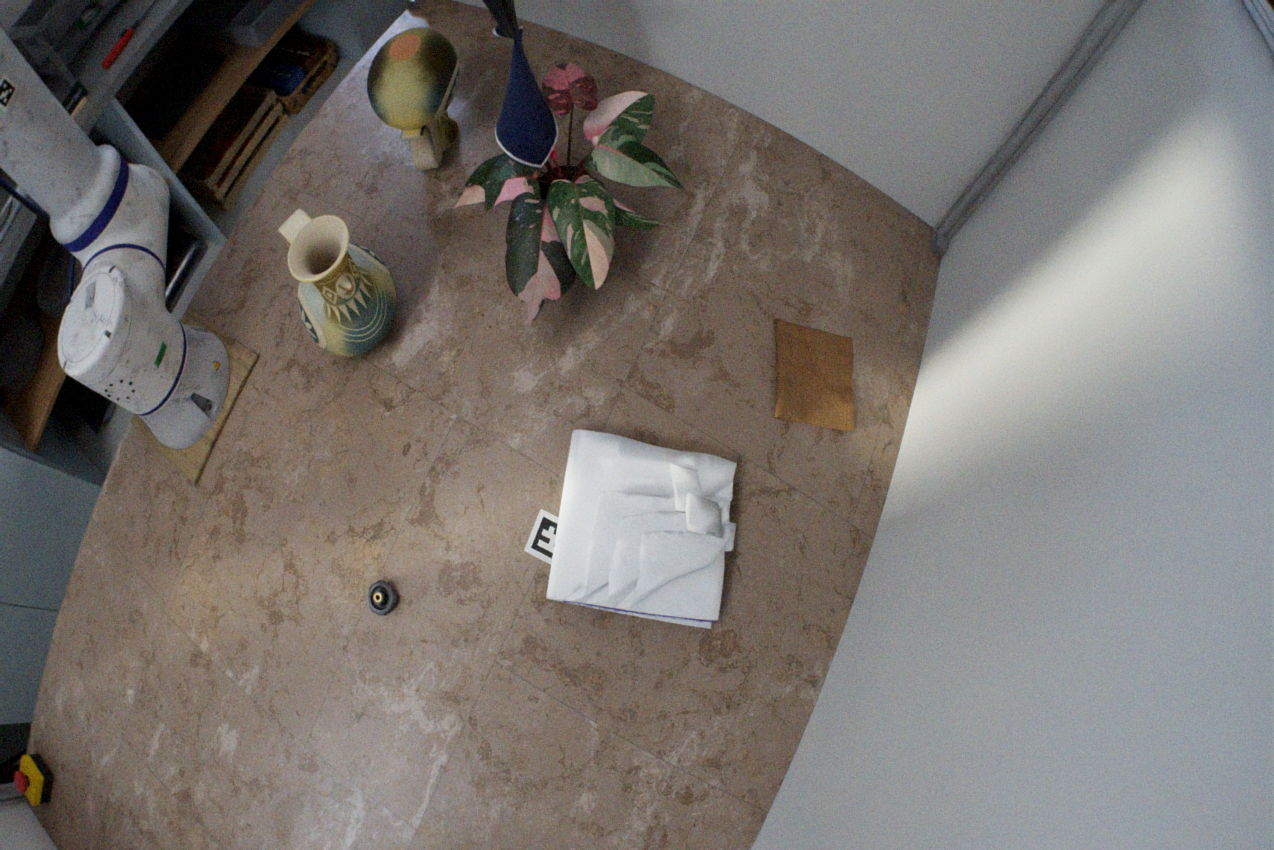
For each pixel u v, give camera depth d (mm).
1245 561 173
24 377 1075
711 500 784
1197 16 217
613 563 757
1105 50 423
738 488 842
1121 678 262
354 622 791
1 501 961
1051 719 320
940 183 858
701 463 807
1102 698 274
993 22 543
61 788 695
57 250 1134
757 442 857
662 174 776
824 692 768
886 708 584
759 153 971
